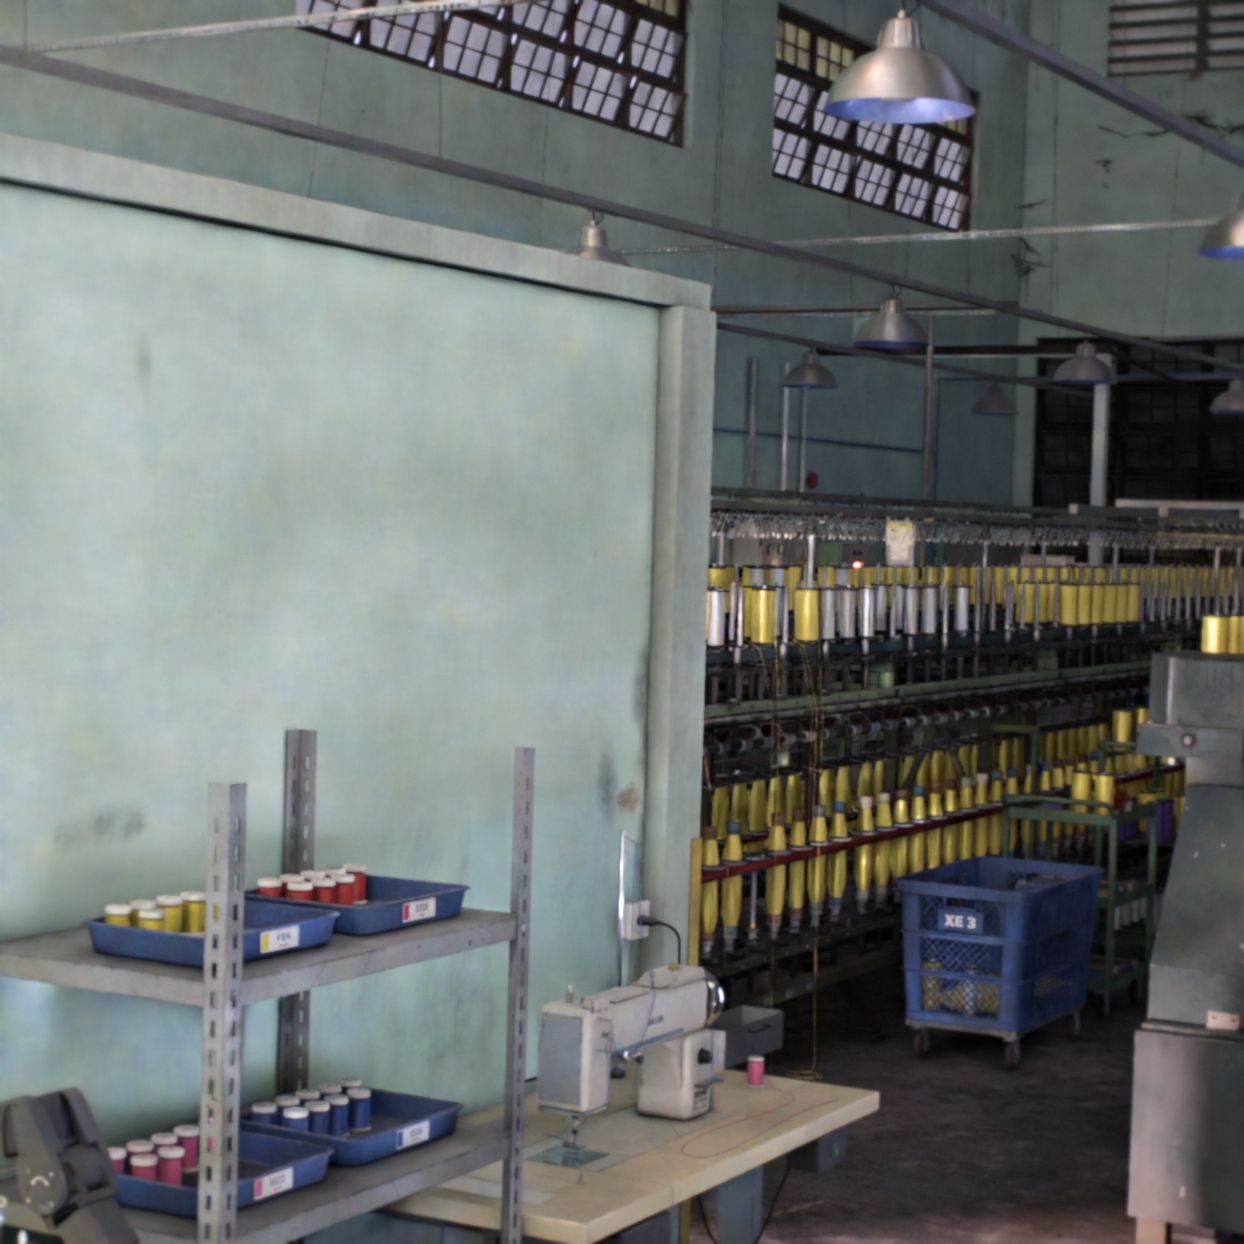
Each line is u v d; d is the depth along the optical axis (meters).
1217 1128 6.265
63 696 3.648
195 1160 3.638
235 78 14.333
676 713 5.200
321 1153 3.594
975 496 24.614
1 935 3.559
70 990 3.690
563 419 4.847
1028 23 25.285
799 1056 8.915
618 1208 4.039
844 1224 6.768
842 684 8.944
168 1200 3.411
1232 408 19.715
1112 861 9.667
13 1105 2.610
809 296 21.108
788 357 20.808
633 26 18.465
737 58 19.761
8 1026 3.579
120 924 3.468
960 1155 7.561
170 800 3.870
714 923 8.261
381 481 4.324
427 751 4.487
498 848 4.711
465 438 4.548
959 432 24.174
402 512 4.384
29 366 3.556
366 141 9.428
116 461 3.726
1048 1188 7.208
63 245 3.605
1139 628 11.793
